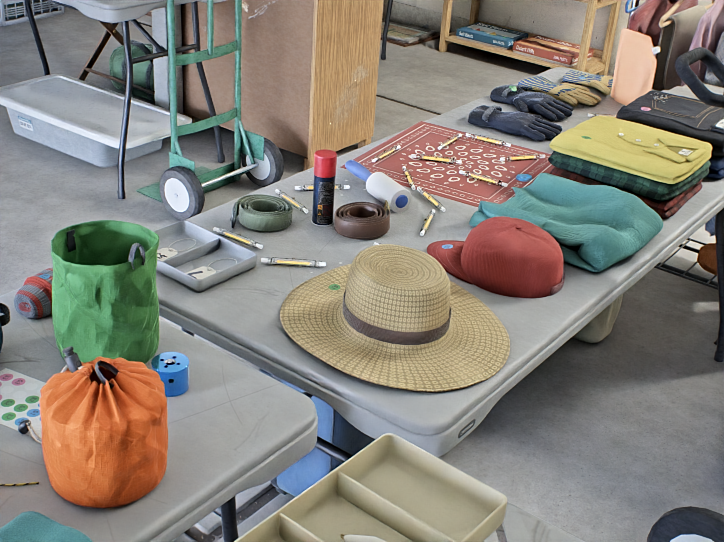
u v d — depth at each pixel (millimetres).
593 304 1763
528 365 1596
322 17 3789
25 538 1135
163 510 1220
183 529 1237
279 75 3986
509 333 1644
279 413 1409
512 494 2406
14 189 3758
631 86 2727
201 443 1338
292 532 902
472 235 1792
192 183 3510
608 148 2125
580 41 5673
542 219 1908
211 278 1695
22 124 4181
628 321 3183
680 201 2139
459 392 1484
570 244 1851
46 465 1223
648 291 3372
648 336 3109
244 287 1721
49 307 1582
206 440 1344
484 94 5173
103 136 3865
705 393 2848
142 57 3631
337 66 3969
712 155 2286
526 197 2095
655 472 2517
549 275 1750
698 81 1948
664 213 2083
